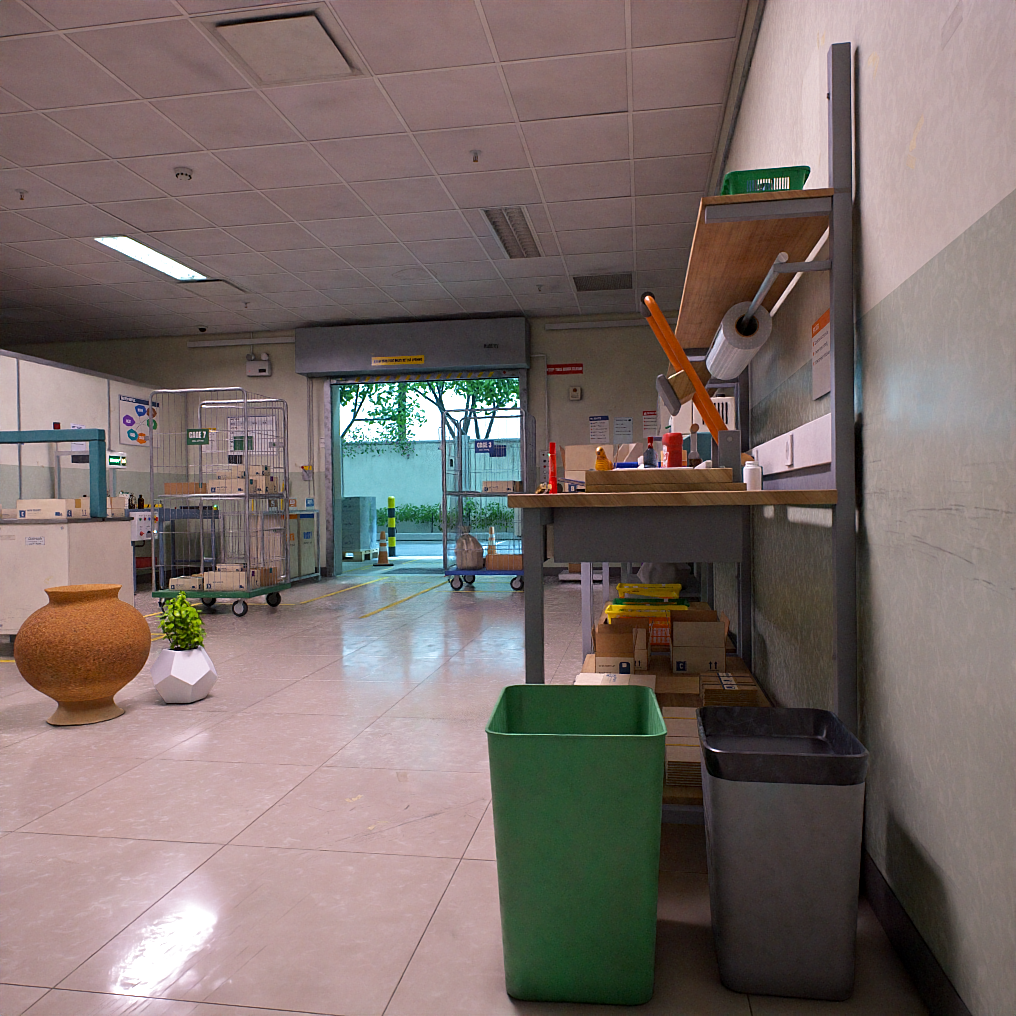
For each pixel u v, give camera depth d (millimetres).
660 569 5687
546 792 1337
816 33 2082
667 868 1849
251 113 4237
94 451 4683
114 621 3148
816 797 1335
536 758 1335
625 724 1669
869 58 1609
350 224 5944
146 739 2928
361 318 8962
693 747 1973
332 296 8004
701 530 2107
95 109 4170
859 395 1714
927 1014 1317
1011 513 1014
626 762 1321
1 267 6886
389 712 3258
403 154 4760
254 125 4371
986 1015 1108
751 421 3408
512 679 3830
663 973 1441
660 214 5824
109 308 8366
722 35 3581
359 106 4177
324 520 9453
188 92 4011
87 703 3175
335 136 4515
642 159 4868
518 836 1346
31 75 3833
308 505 8626
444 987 1408
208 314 8687
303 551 8568
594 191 5375
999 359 1042
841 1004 1346
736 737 1638
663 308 8703
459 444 8353
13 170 4910
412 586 8122
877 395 1583
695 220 5960
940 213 1240
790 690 2571
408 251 6592
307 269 7070
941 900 1272
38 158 4746
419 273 7242
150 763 2655
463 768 2562
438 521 18488
